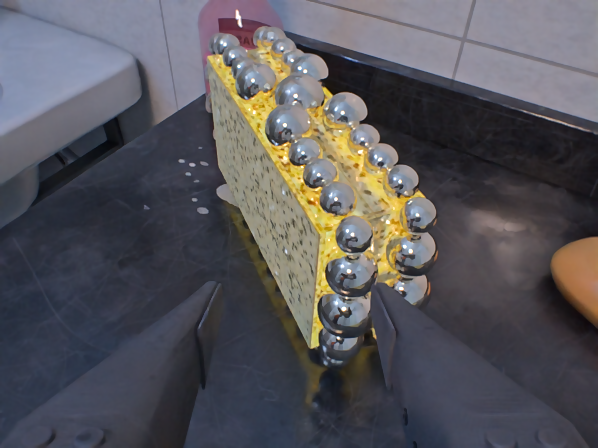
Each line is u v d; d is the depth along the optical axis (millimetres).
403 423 104
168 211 324
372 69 380
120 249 299
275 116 205
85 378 88
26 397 229
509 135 353
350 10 377
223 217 322
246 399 233
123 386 85
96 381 87
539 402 82
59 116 462
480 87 358
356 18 378
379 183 203
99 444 71
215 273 288
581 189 349
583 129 323
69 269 286
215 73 269
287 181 201
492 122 354
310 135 211
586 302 261
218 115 291
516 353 256
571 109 334
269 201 234
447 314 272
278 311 270
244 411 229
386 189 189
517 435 74
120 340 253
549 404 236
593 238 285
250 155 244
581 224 328
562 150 339
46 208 322
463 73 360
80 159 638
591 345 260
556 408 234
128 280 282
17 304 267
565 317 273
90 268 287
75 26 569
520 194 349
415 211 180
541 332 265
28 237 303
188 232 311
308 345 237
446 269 296
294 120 203
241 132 249
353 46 394
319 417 228
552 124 332
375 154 195
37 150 456
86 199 330
